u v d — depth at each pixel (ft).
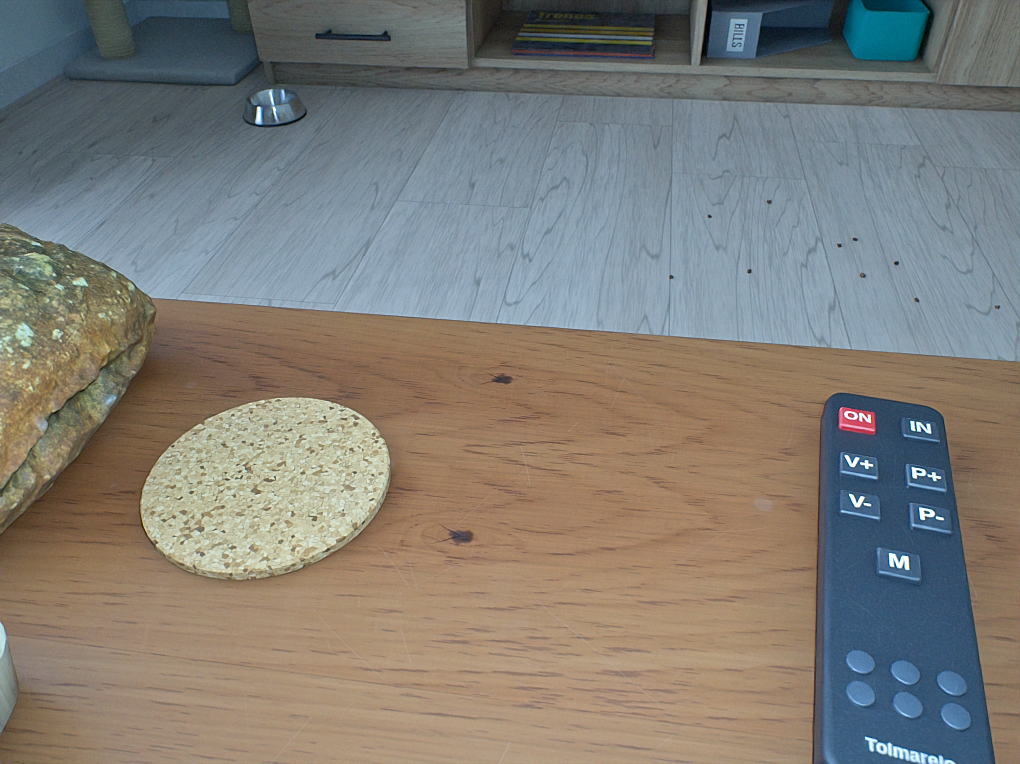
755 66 5.821
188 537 1.029
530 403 1.249
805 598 0.968
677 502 1.088
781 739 0.836
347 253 4.393
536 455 1.161
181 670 0.907
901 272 4.155
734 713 0.858
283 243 4.488
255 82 6.485
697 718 0.855
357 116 5.898
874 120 5.686
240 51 6.728
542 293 4.059
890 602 0.887
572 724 0.852
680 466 1.140
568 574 1.000
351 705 0.872
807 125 5.637
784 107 5.898
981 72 5.540
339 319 1.432
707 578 0.992
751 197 4.820
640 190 4.914
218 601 0.978
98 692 0.889
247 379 1.306
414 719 0.859
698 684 0.884
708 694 0.875
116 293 1.230
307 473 1.113
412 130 5.682
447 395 1.267
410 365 1.327
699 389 1.268
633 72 5.985
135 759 0.830
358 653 0.920
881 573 0.909
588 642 0.926
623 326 3.830
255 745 0.840
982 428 1.190
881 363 1.311
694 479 1.120
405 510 1.085
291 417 1.203
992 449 1.156
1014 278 4.095
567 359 1.333
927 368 1.299
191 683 0.895
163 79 6.449
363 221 4.668
